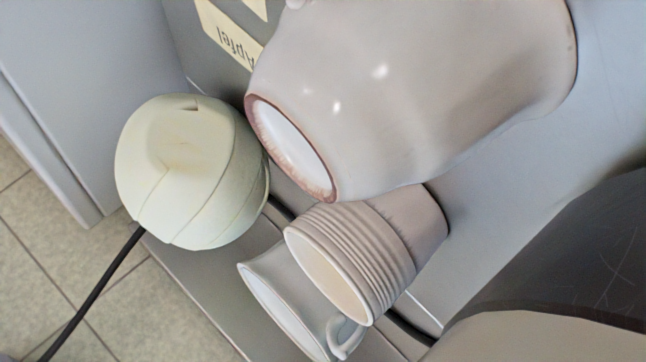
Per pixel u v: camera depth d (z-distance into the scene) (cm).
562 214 23.3
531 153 27.1
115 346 65.5
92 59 50.8
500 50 20.6
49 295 67.5
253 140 50.3
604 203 20.4
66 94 51.4
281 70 20.8
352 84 20.0
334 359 44.1
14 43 44.8
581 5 20.3
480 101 21.0
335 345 41.4
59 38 47.2
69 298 67.4
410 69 19.9
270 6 36.5
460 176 32.8
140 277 68.2
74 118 53.8
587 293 16.7
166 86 59.4
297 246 39.0
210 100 50.2
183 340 65.7
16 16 43.5
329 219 35.2
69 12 46.3
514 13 20.6
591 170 25.0
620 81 21.1
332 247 34.3
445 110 20.5
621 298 15.8
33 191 71.9
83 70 50.9
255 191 49.7
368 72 20.0
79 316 59.3
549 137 25.6
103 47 50.8
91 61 50.9
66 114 52.9
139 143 48.0
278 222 66.5
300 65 20.4
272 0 35.9
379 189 21.9
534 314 17.9
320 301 43.3
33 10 44.1
